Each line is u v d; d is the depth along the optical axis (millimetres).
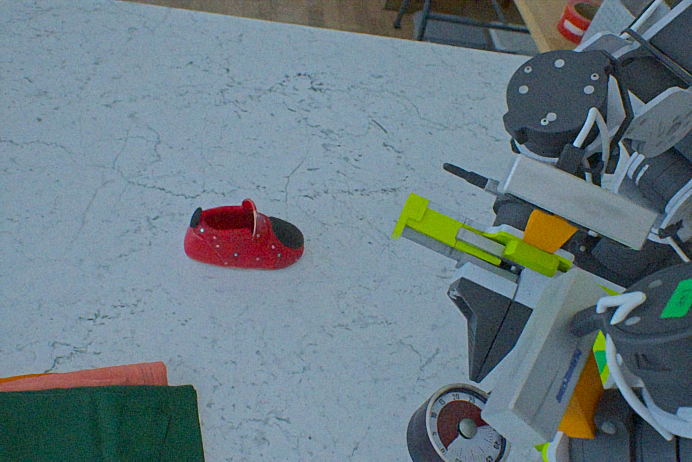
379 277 663
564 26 1307
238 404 539
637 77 444
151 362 535
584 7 1334
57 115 727
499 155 844
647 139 439
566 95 394
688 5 450
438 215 447
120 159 701
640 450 287
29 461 452
